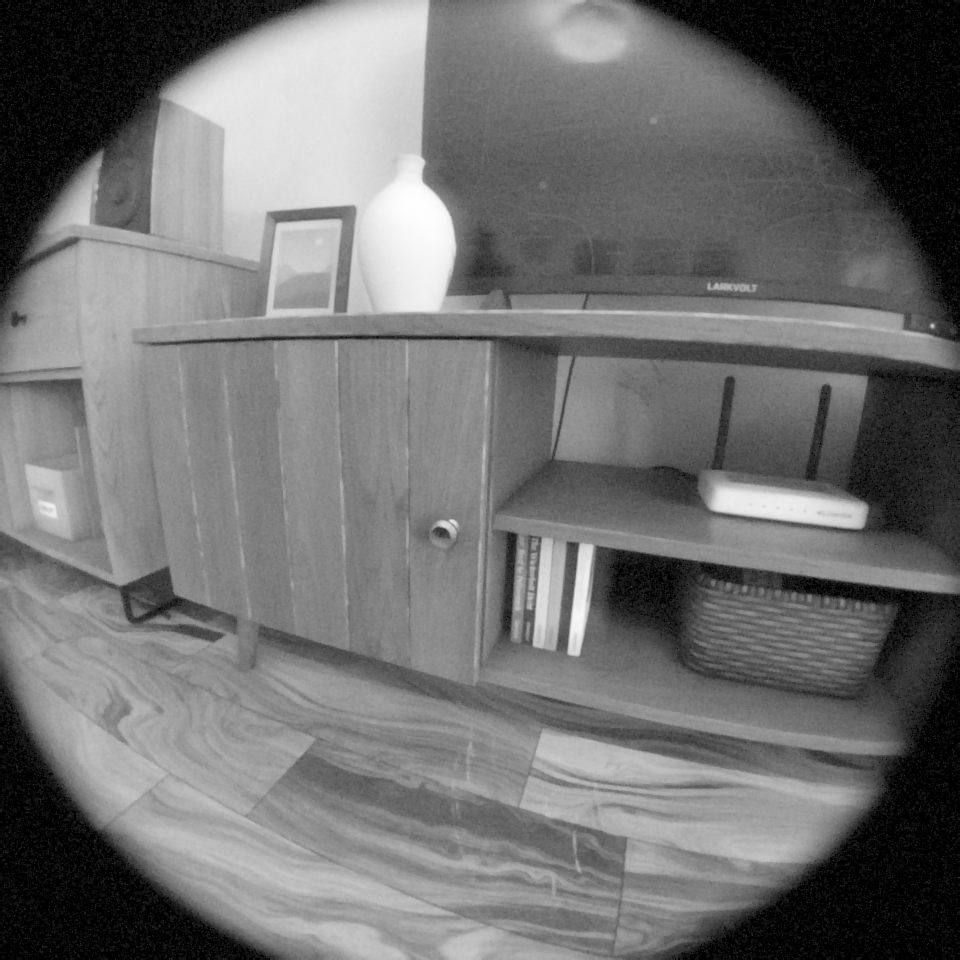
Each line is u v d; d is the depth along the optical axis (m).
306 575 0.582
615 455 0.885
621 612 0.684
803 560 0.404
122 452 0.736
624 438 0.871
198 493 0.619
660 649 0.590
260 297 0.713
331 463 0.526
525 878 0.438
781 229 0.534
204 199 0.819
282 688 0.720
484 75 0.606
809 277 0.536
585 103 0.574
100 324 0.664
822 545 0.438
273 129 0.963
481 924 0.388
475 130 0.632
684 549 0.442
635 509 0.544
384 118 0.874
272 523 0.581
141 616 0.863
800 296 0.547
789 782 0.545
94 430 0.682
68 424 1.013
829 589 0.614
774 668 0.495
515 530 0.499
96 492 0.902
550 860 0.459
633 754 0.613
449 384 0.453
